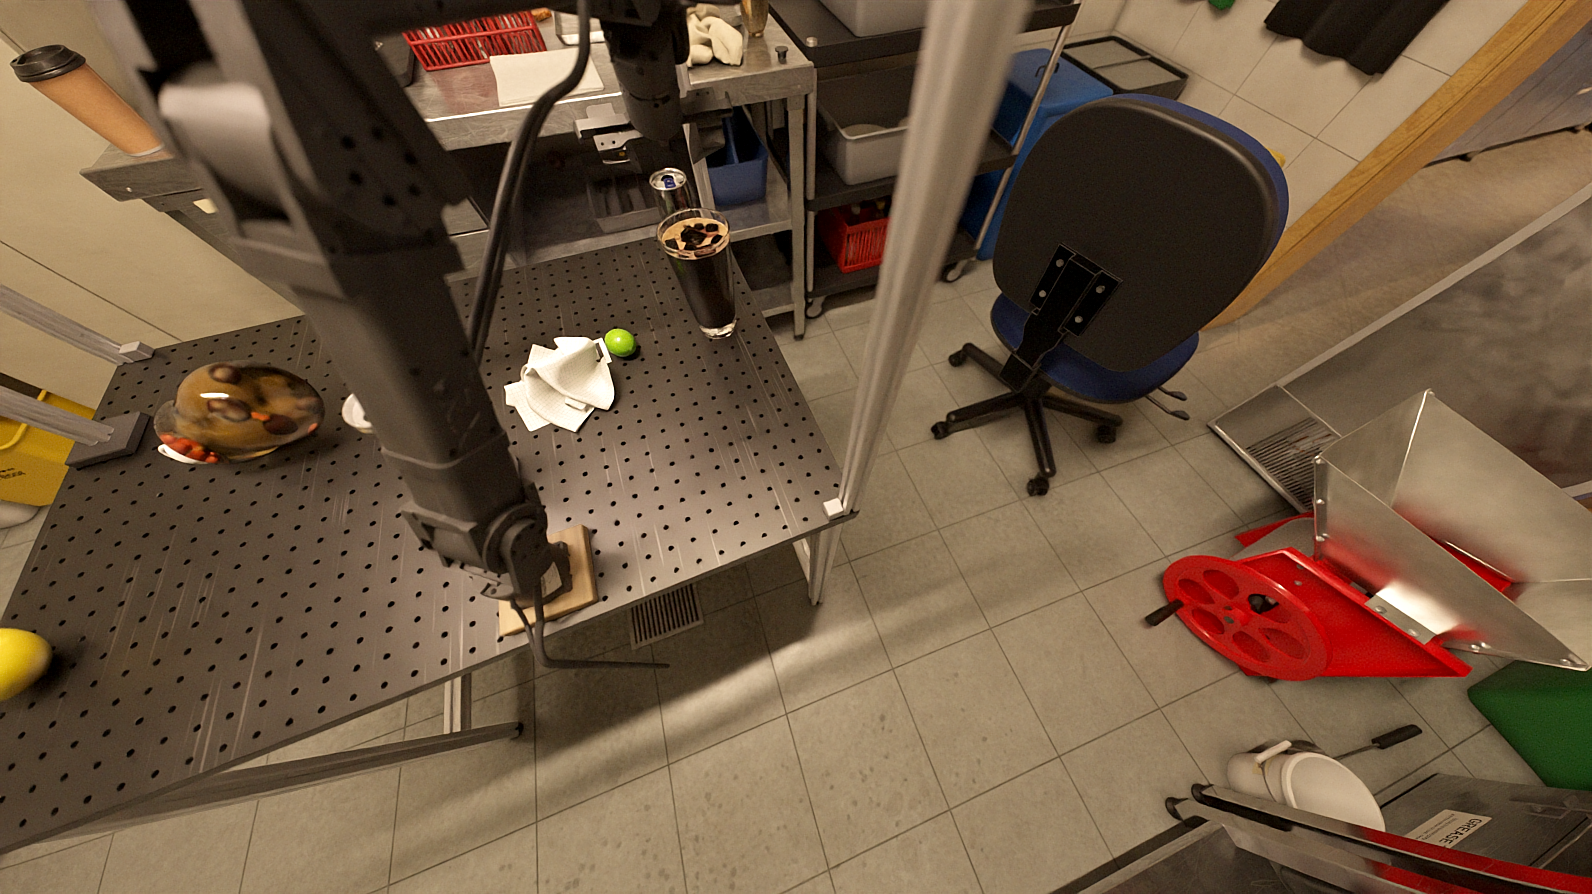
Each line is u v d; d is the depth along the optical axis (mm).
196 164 186
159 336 1086
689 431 539
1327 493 819
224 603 440
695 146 516
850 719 1055
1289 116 1308
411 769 1015
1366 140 1184
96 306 994
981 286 1837
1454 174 2226
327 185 179
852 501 446
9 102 720
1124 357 807
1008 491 1358
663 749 1028
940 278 1865
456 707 892
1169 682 1094
